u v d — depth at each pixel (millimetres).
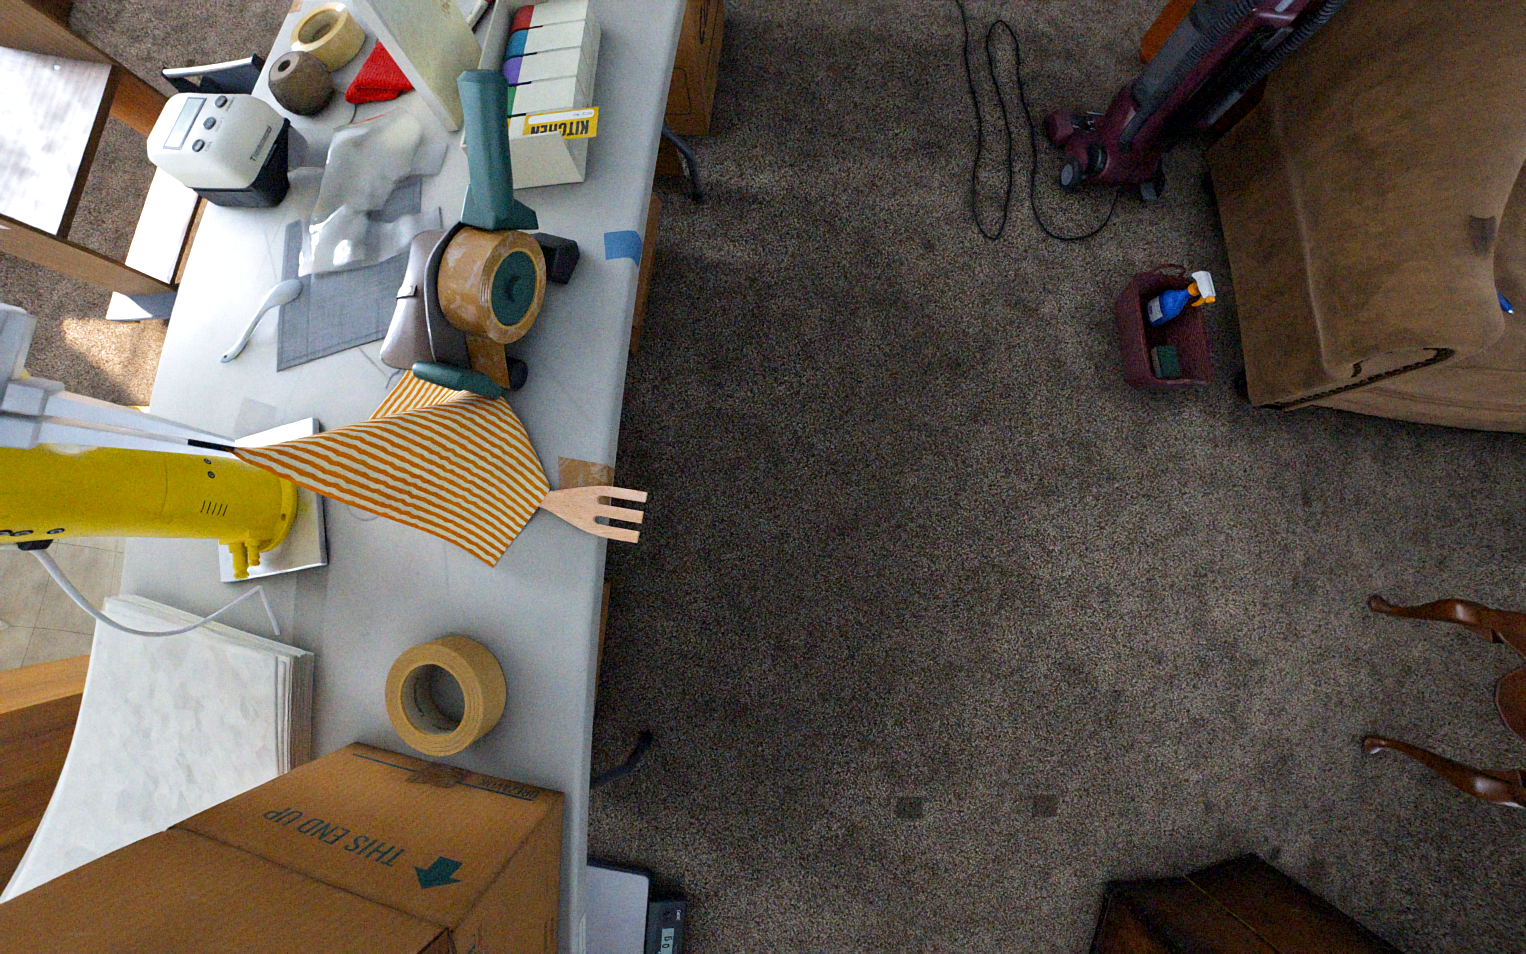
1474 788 931
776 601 1237
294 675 469
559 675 498
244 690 459
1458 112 683
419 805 399
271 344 547
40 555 292
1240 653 1208
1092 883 1133
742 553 1253
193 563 511
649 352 1313
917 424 1289
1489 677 1178
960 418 1288
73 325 1354
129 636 465
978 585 1235
